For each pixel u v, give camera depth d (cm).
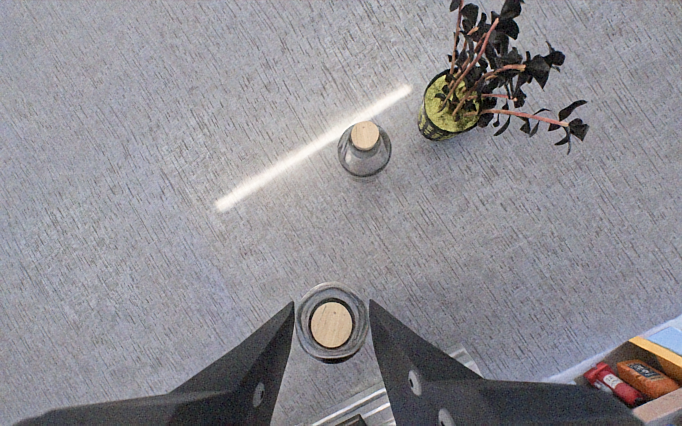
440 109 17.4
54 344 26.5
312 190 23.6
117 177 25.2
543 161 21.9
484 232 22.5
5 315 26.8
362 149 13.8
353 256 23.6
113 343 25.9
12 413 27.3
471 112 17.0
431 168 22.7
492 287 22.7
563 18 21.3
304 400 24.5
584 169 21.7
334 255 23.7
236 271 24.6
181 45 24.1
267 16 23.3
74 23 24.9
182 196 24.7
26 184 26.0
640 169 21.3
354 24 22.7
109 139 25.1
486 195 22.4
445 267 22.9
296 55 23.3
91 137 25.2
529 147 22.0
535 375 22.7
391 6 22.4
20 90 25.7
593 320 22.1
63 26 25.0
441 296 23.1
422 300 23.2
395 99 22.7
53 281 26.2
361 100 23.0
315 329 8.7
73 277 26.0
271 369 8.3
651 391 94.6
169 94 24.4
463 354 21.9
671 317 21.6
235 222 24.4
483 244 22.6
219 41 23.8
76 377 26.5
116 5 24.5
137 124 24.8
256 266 24.4
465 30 13.6
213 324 25.0
